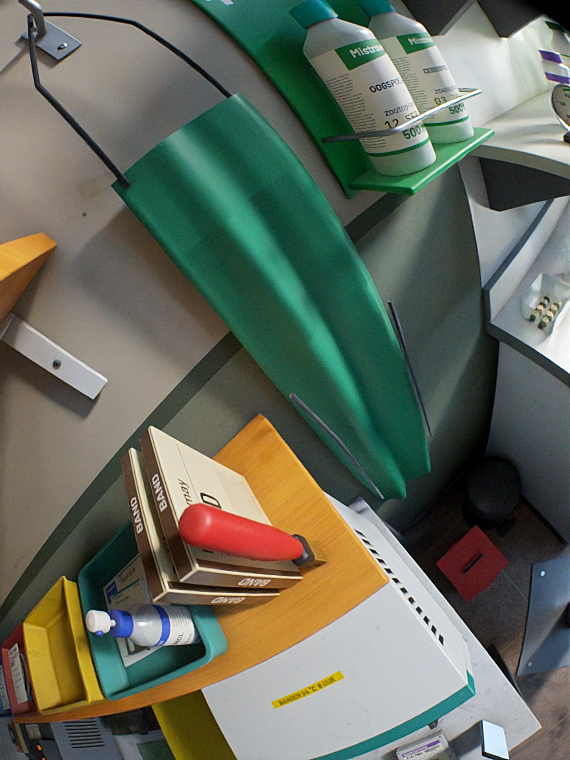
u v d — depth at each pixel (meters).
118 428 0.309
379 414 0.472
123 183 0.157
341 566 0.234
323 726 0.224
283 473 0.315
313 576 0.243
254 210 0.215
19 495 0.291
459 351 0.533
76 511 0.344
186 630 0.231
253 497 0.314
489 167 0.273
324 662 0.276
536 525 0.836
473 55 0.138
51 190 0.157
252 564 0.202
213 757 0.337
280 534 0.188
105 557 0.373
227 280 0.240
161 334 0.274
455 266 0.390
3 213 0.146
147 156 0.153
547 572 0.705
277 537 0.183
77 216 0.180
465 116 0.155
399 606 0.269
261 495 0.317
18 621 0.434
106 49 0.092
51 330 0.222
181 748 0.374
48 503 0.317
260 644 0.232
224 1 0.080
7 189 0.136
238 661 0.232
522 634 0.648
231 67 0.142
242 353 0.325
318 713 0.239
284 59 0.142
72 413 0.274
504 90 0.186
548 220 0.415
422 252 0.347
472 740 0.222
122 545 0.373
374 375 0.391
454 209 0.323
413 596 0.323
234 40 0.122
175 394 0.318
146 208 0.179
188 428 0.351
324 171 0.237
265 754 0.225
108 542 0.366
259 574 0.199
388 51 0.121
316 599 0.230
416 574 0.508
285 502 0.297
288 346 0.304
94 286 0.220
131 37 0.091
